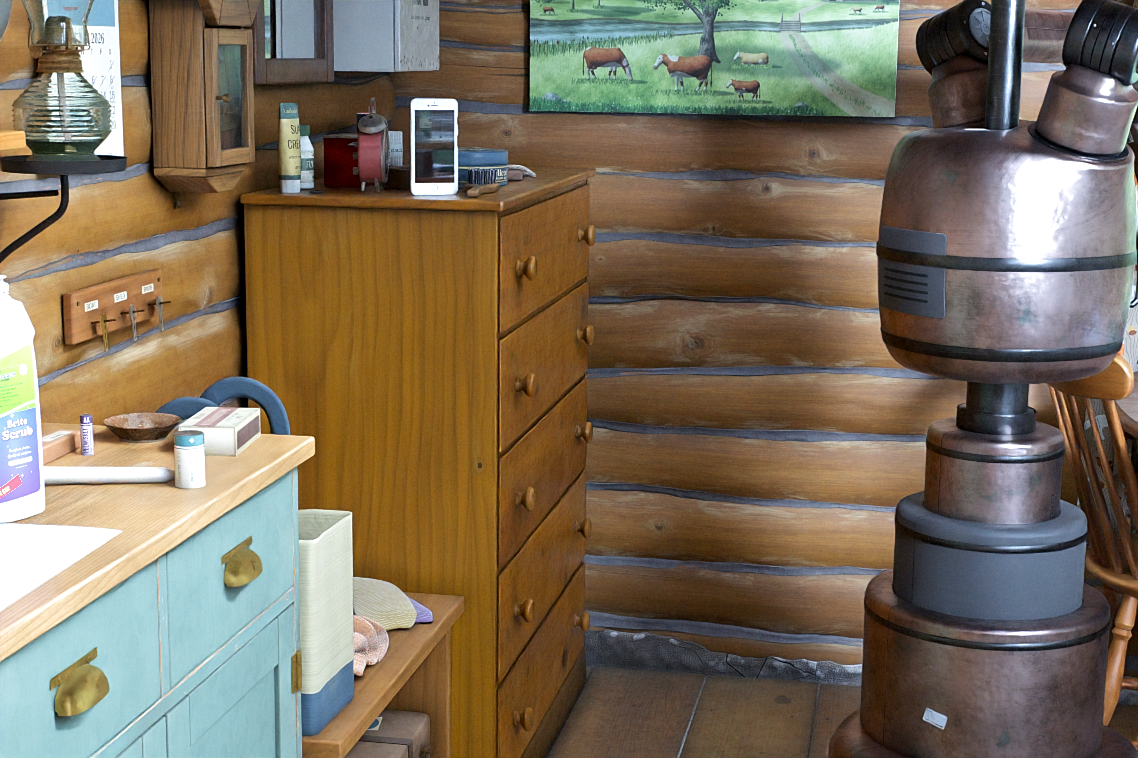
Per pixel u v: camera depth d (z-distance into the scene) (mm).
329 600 2461
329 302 3070
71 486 2036
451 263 3019
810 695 3947
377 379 3078
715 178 3892
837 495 3960
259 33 3070
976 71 2936
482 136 3962
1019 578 2847
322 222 3048
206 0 2653
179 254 2866
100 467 2044
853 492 3951
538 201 3323
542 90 3897
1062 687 2851
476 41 3932
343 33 3519
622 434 4027
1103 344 2807
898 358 2897
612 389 4007
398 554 3126
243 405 3175
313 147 3485
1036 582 2853
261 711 2242
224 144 2870
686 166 3897
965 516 2893
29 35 2127
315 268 3064
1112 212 2753
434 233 3015
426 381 3063
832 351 3904
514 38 3913
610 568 4085
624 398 4004
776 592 4022
